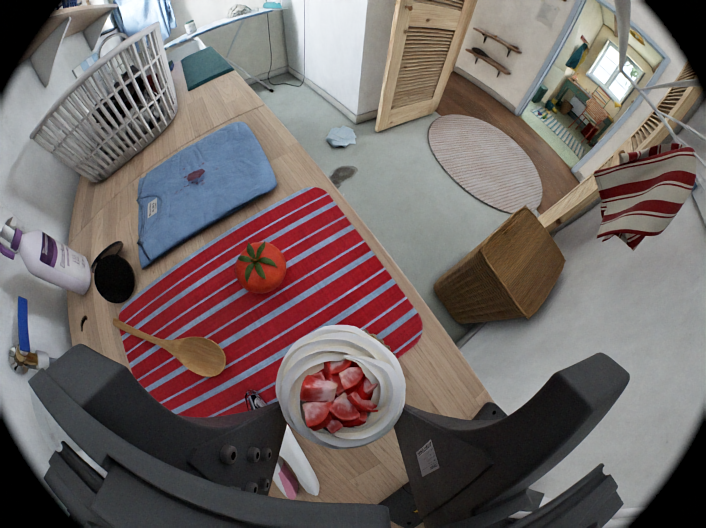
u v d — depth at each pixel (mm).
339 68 1364
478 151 1653
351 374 91
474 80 2224
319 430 85
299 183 312
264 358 222
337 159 1498
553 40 998
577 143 2152
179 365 206
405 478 177
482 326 1052
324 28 1147
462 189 1477
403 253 1264
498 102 2142
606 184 301
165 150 337
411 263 1245
